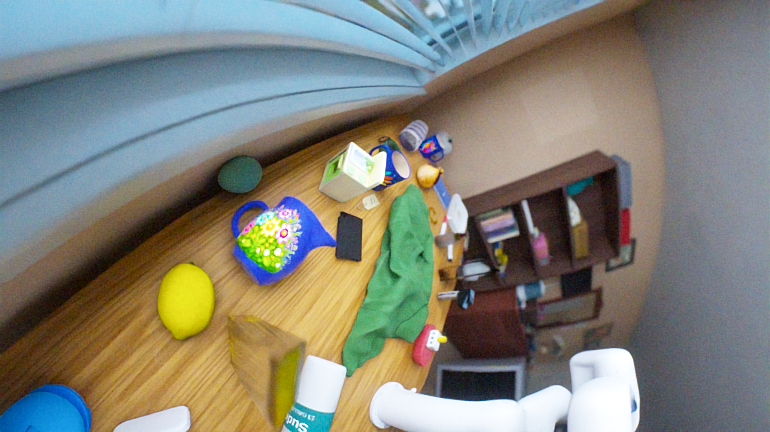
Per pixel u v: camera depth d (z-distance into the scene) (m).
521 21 0.404
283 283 0.316
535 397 0.251
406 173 0.579
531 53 0.941
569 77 0.896
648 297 1.089
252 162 0.279
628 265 1.167
